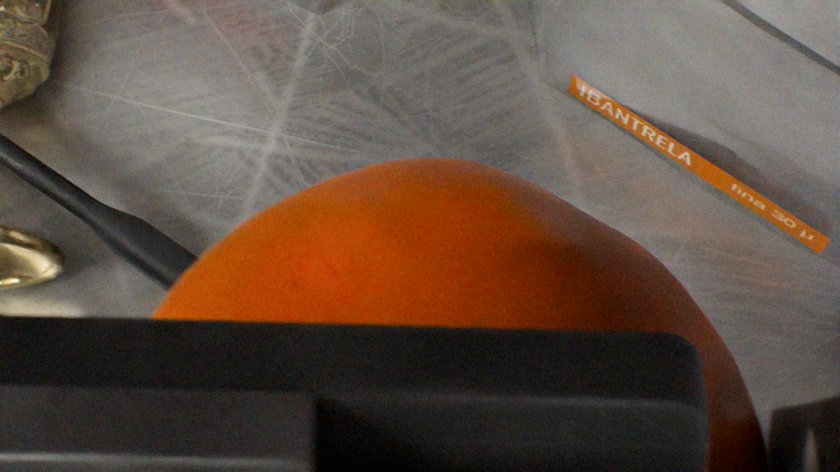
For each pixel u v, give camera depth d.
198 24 0.563
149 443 0.145
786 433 0.243
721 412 0.241
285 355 0.152
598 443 0.151
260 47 0.562
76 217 0.547
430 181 0.241
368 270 0.232
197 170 0.552
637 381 0.150
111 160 0.552
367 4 0.566
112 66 0.559
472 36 0.565
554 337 0.154
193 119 0.556
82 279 0.543
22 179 0.550
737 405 0.244
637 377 0.151
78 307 0.541
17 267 0.535
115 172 0.551
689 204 0.555
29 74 0.529
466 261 0.231
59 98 0.556
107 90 0.557
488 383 0.150
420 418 0.150
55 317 0.154
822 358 0.545
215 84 0.558
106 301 0.542
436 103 0.559
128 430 0.146
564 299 0.233
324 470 0.153
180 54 0.560
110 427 0.146
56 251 0.516
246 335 0.153
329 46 0.563
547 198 0.245
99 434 0.145
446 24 0.565
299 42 0.563
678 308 0.244
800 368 0.544
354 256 0.233
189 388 0.149
